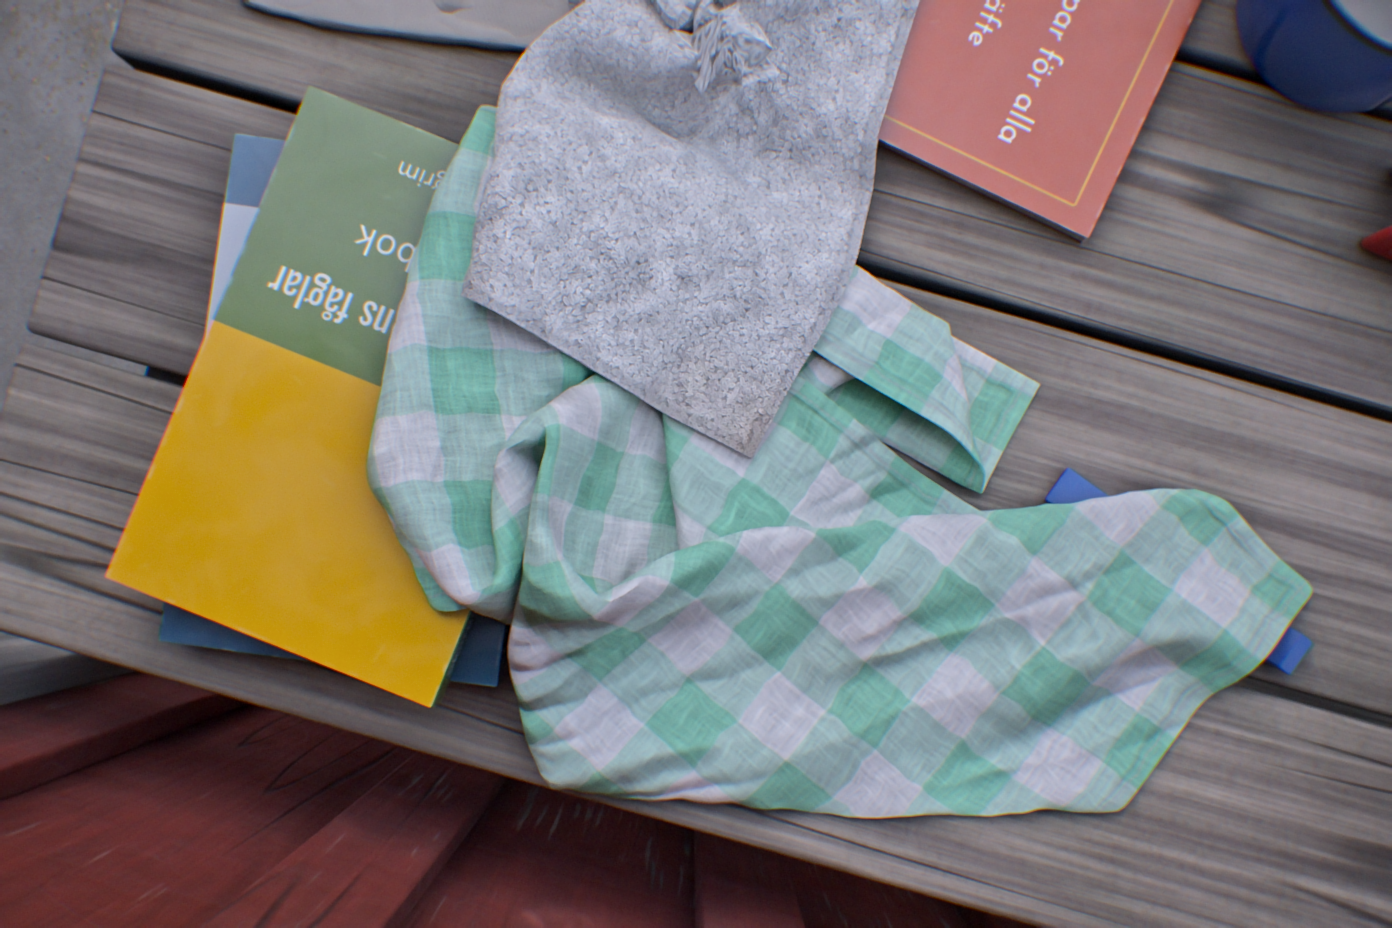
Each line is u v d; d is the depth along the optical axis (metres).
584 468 0.538
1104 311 0.588
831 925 0.705
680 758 0.566
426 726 0.583
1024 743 0.580
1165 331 0.588
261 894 0.469
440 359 0.535
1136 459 0.586
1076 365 0.588
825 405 0.573
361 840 0.566
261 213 0.549
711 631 0.566
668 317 0.552
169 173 0.590
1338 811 0.582
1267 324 0.588
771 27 0.573
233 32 0.592
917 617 0.574
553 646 0.539
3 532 0.585
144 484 0.545
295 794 0.667
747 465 0.569
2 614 0.584
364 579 0.544
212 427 0.546
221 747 0.716
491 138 0.548
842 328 0.568
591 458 0.540
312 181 0.549
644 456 0.570
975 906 0.581
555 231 0.530
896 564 0.572
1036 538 0.572
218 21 0.592
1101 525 0.574
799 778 0.572
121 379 0.587
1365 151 0.591
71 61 1.461
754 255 0.560
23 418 0.586
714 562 0.550
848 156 0.577
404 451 0.522
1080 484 0.582
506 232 0.524
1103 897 0.581
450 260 0.535
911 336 0.569
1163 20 0.584
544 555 0.511
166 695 0.728
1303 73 0.565
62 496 0.585
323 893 0.488
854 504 0.582
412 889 0.526
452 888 0.589
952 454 0.577
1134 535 0.577
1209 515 0.579
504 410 0.540
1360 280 0.589
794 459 0.571
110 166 0.590
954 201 0.590
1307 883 0.581
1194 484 0.586
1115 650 0.571
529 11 0.586
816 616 0.573
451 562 0.518
